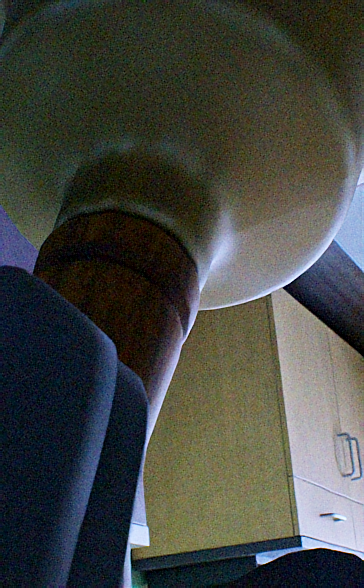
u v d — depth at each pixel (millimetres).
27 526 52
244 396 3283
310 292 3803
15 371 57
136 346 103
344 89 124
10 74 125
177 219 115
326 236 132
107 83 120
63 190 125
